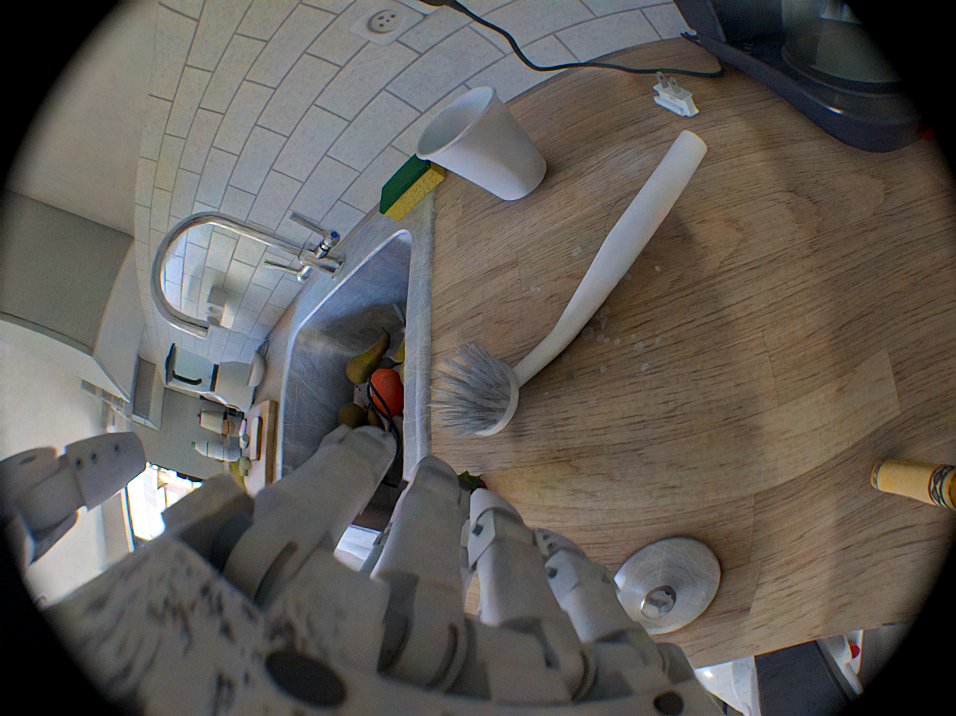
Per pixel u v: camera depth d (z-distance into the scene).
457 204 0.345
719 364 0.144
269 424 0.629
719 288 0.150
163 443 1.300
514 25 0.219
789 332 0.113
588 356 0.202
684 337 0.162
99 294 0.246
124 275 0.355
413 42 0.240
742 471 0.119
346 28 0.186
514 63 0.285
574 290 0.220
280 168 0.397
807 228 0.100
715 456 0.133
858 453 0.054
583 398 0.197
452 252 0.325
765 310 0.127
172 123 0.171
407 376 0.318
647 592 0.125
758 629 0.060
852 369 0.071
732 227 0.146
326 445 0.060
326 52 0.218
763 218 0.128
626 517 0.158
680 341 0.163
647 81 0.202
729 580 0.098
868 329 0.059
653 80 0.196
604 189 0.220
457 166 0.233
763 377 0.123
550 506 0.191
